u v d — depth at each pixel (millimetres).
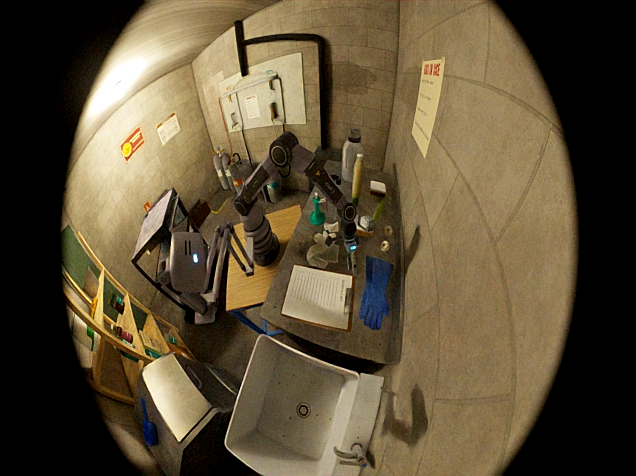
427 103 417
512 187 85
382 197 1002
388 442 246
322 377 744
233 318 1449
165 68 625
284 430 560
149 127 910
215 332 1342
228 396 642
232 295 782
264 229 780
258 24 859
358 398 453
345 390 623
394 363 453
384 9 552
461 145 232
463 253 227
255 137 2072
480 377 92
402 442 194
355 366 1153
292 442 519
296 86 1417
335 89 1357
